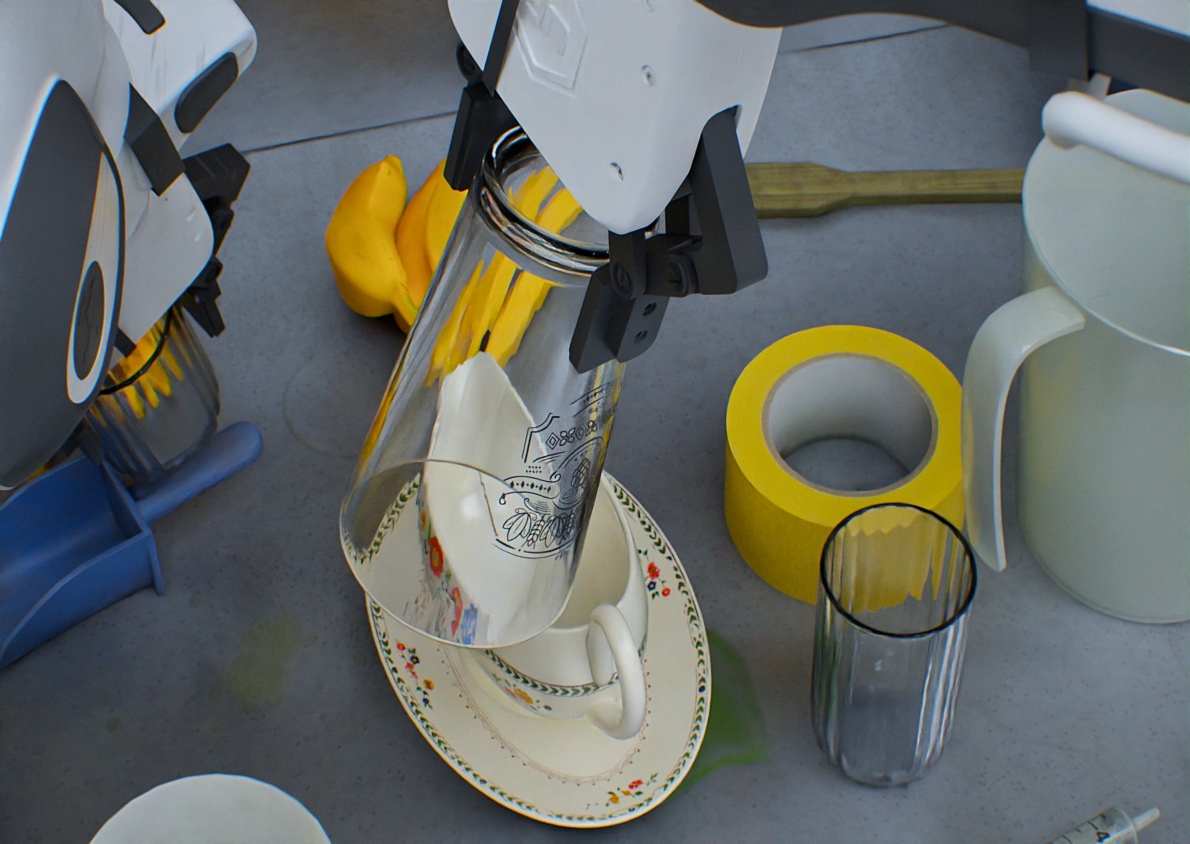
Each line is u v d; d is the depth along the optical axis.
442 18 1.234
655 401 1.137
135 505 1.045
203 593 1.064
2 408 0.654
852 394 1.098
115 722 1.017
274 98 1.241
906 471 1.106
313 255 1.207
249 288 1.192
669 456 1.114
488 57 0.683
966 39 1.314
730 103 0.644
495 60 0.680
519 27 0.666
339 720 1.017
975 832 0.975
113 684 1.031
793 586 1.052
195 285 0.945
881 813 0.982
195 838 0.921
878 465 1.108
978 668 1.031
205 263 0.923
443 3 1.228
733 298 1.182
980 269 1.193
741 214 0.656
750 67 0.639
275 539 1.084
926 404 1.063
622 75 0.633
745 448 1.047
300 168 1.250
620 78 0.634
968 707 1.017
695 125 0.640
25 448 0.671
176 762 1.003
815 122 1.269
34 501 1.059
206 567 1.074
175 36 0.793
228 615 1.055
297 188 1.240
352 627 1.050
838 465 1.109
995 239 1.208
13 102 0.659
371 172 1.201
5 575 1.066
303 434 1.126
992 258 1.199
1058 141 0.410
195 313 0.980
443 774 0.999
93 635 1.048
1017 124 1.266
